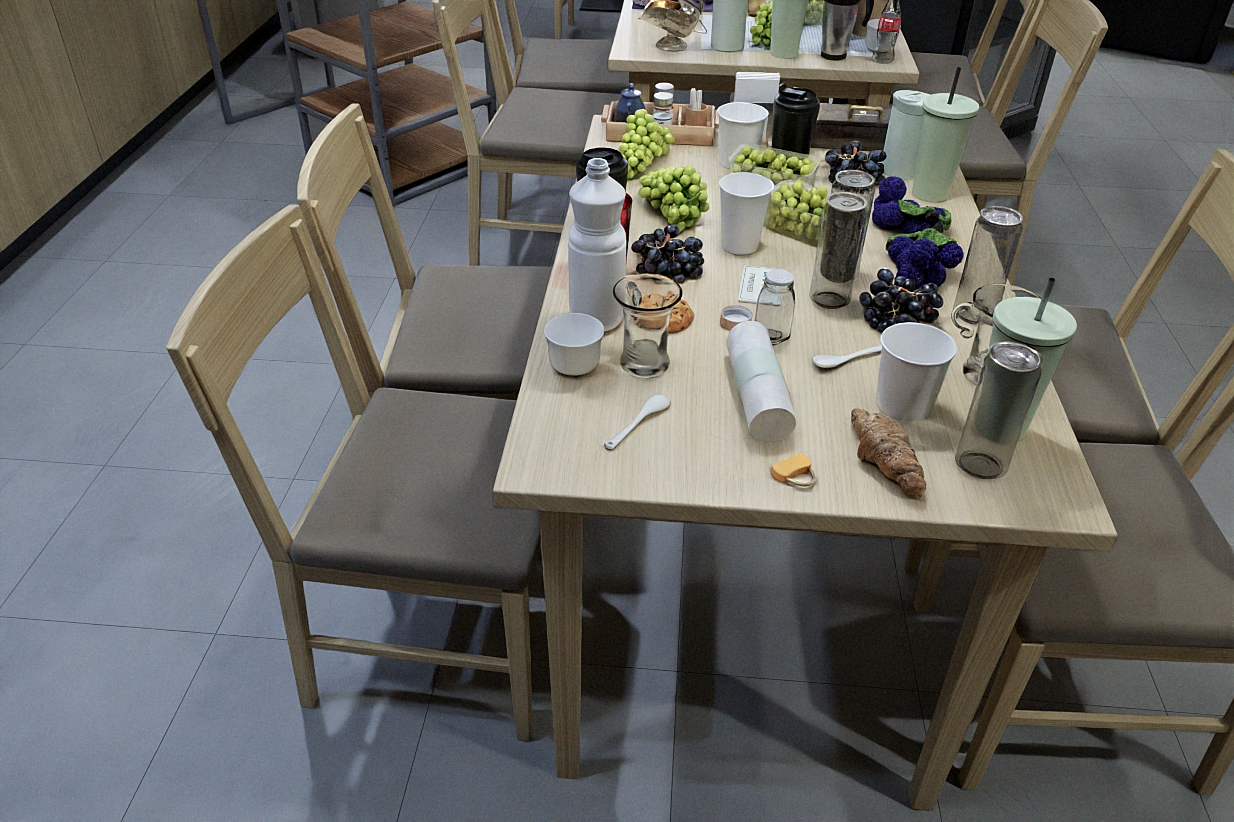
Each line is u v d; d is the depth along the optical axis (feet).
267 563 6.854
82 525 7.113
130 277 9.769
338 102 11.164
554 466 4.130
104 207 10.907
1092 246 10.541
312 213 5.478
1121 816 5.485
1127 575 4.938
